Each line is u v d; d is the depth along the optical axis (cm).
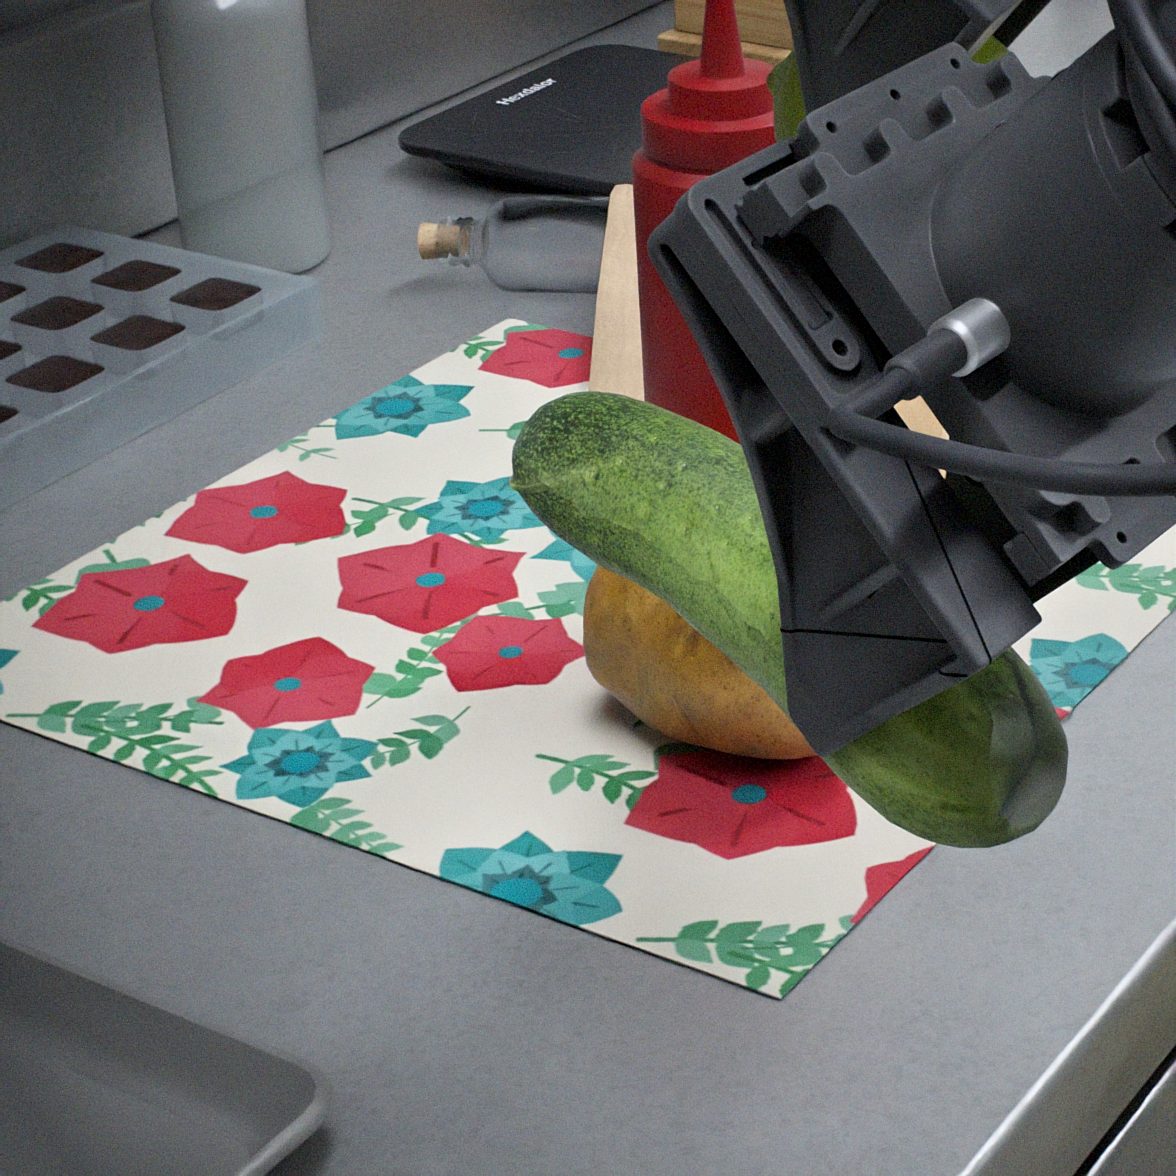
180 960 71.7
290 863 75.6
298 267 115.3
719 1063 67.4
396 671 84.6
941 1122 65.3
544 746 80.5
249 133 123.2
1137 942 71.5
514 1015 69.3
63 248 111.2
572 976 70.7
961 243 49.4
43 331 103.8
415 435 99.9
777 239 50.4
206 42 119.6
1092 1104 69.2
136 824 77.5
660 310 80.5
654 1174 63.8
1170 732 80.8
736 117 78.3
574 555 91.3
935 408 49.7
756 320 49.6
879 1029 68.5
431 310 110.8
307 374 105.4
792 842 75.8
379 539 92.6
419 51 132.2
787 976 70.3
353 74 128.4
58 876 75.2
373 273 114.5
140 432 100.9
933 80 53.0
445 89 134.5
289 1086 64.8
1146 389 50.1
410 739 81.0
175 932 72.8
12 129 111.2
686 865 74.9
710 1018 69.0
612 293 106.2
